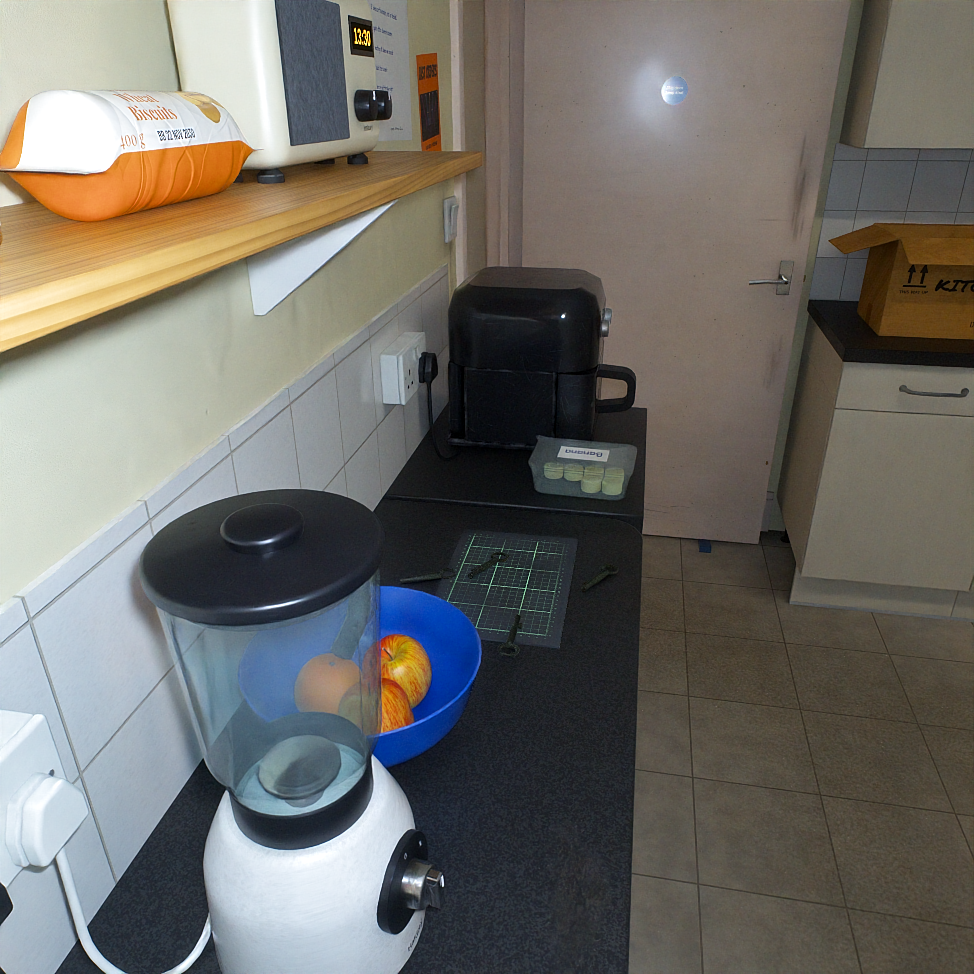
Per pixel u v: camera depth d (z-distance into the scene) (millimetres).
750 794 1920
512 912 657
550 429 1460
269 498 535
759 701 2216
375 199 634
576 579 1111
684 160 2446
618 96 2402
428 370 1354
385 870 563
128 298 339
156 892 675
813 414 2513
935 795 1914
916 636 2477
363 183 636
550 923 648
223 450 805
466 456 1496
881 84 2100
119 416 650
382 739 714
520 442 1484
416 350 1321
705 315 2642
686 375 2745
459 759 809
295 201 526
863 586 2562
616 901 665
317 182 647
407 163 833
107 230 413
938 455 2263
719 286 2592
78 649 611
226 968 583
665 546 2985
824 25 2225
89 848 643
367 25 762
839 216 2551
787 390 2839
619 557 1163
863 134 2183
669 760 2021
